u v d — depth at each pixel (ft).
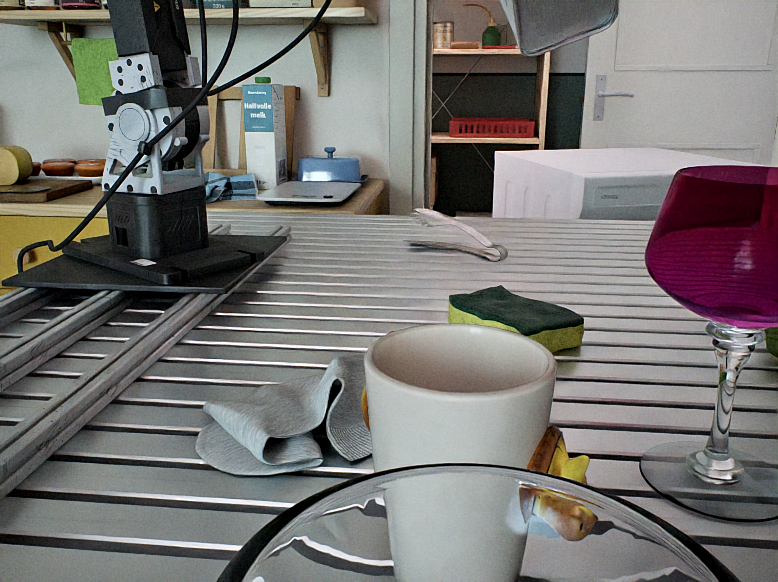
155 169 2.302
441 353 1.093
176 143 2.295
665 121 9.203
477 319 1.961
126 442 1.419
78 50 5.057
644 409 1.561
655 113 9.184
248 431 1.336
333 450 1.388
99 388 1.535
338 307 2.276
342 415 1.445
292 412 1.448
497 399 0.847
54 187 4.675
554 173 6.352
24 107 5.757
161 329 1.861
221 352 1.883
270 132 4.849
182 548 1.114
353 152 5.550
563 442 0.945
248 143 4.907
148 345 1.767
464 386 1.104
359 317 2.158
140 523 1.161
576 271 2.672
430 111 5.529
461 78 10.041
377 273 2.643
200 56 5.471
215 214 3.778
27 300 2.179
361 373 1.626
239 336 1.999
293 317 2.171
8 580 1.031
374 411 0.934
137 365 1.728
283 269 2.697
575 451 1.393
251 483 1.276
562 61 9.820
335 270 2.684
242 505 1.224
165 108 2.250
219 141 5.650
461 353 1.093
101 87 5.115
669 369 1.776
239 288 2.454
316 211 4.206
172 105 2.257
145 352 1.752
